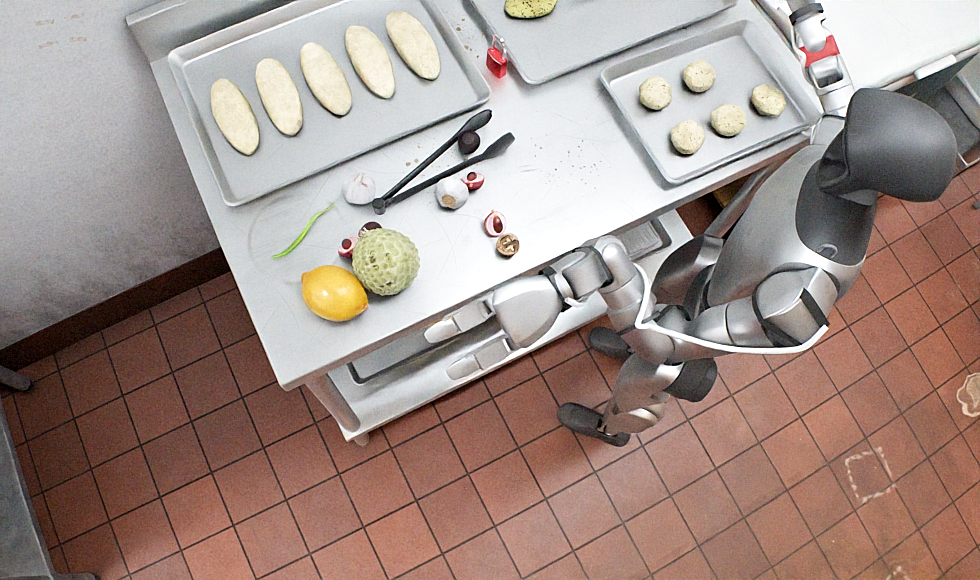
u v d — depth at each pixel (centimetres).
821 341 199.3
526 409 188.3
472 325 87.2
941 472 188.3
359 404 162.2
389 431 184.4
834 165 79.4
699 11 122.0
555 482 182.5
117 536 171.3
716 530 180.5
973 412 194.7
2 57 97.6
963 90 201.9
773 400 192.7
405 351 166.8
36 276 151.5
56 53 102.9
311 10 116.6
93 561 168.8
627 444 186.7
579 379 191.7
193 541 172.3
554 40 117.8
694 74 113.3
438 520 177.7
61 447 177.4
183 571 169.7
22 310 160.1
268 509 176.1
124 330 188.8
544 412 188.3
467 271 103.3
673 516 181.1
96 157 128.9
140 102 122.5
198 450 179.7
